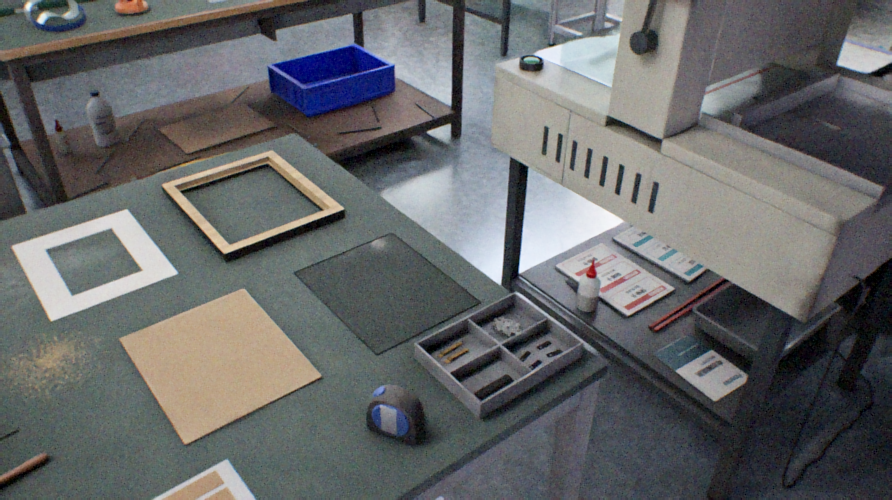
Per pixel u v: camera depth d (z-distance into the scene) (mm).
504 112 1983
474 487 1928
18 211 2658
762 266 1504
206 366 1066
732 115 1706
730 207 1515
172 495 889
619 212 1773
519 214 2151
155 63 4292
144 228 1360
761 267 1507
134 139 3204
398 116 3433
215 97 3577
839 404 2187
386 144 3305
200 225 1335
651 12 1467
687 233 1629
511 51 4540
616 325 2095
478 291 1222
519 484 1938
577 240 2869
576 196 3139
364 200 1452
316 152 1612
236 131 3257
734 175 1481
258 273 1253
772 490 1935
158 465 926
